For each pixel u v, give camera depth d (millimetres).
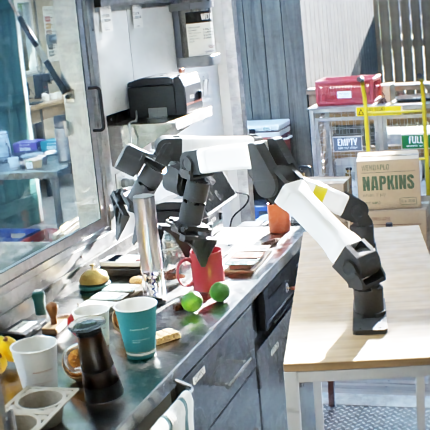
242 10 6605
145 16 2886
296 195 1926
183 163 2142
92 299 2206
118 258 2498
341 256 1860
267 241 2632
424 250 2332
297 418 1709
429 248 4937
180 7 3041
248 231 2819
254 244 2659
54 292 2310
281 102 6676
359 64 8521
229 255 2567
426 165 5340
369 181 4893
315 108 6047
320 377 1684
